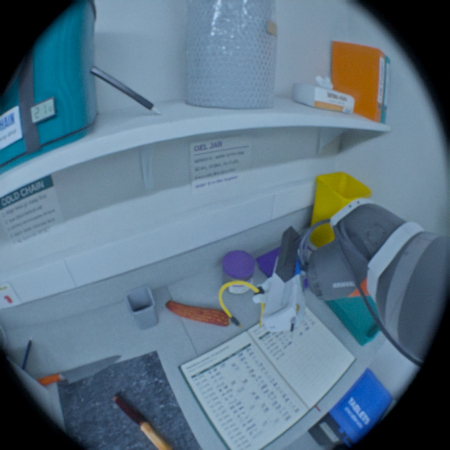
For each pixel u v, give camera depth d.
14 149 0.183
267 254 0.829
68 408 0.344
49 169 0.216
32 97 0.167
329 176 0.827
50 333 0.519
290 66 0.578
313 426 0.821
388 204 0.709
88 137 0.248
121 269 0.587
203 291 0.720
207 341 0.579
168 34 0.393
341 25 0.559
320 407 0.393
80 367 0.452
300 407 0.394
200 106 0.371
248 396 0.436
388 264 0.203
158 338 0.578
